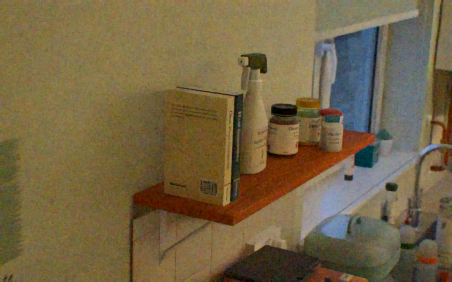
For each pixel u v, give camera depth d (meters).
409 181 3.242
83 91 1.385
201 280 1.843
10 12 1.208
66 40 1.327
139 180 1.576
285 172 1.729
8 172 1.256
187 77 1.671
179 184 1.545
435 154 3.541
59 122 1.343
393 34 3.289
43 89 1.297
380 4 2.829
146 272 1.634
